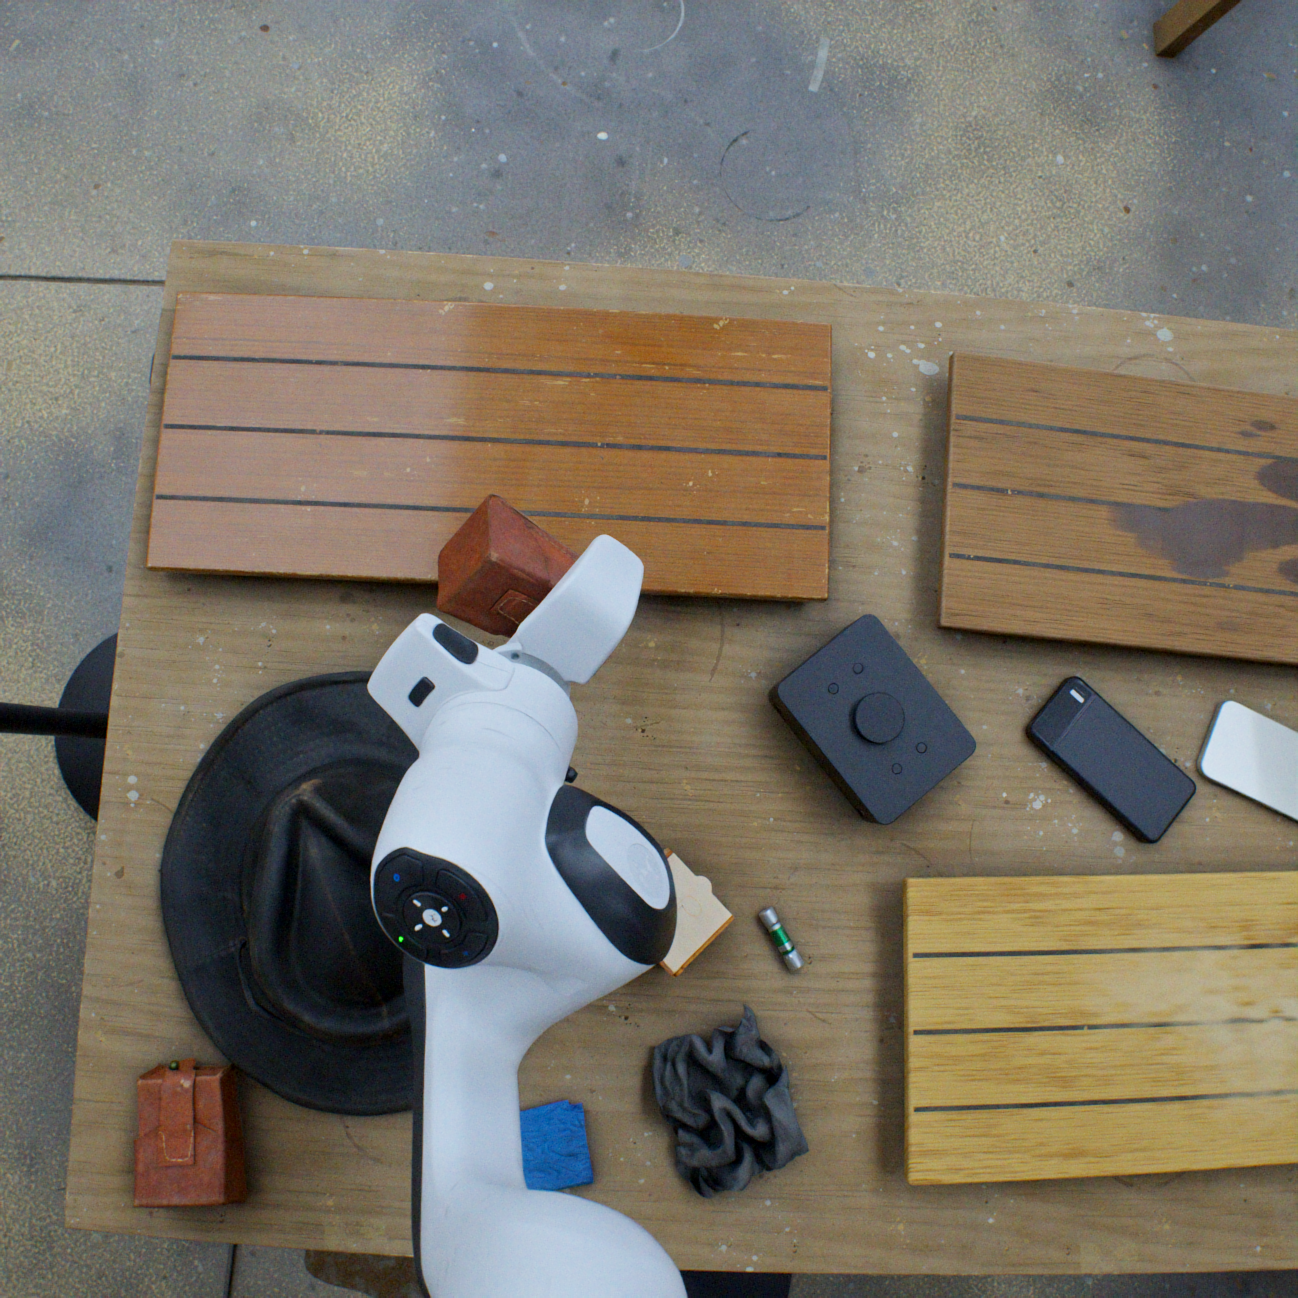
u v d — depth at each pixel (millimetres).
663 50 1814
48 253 1721
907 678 885
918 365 982
